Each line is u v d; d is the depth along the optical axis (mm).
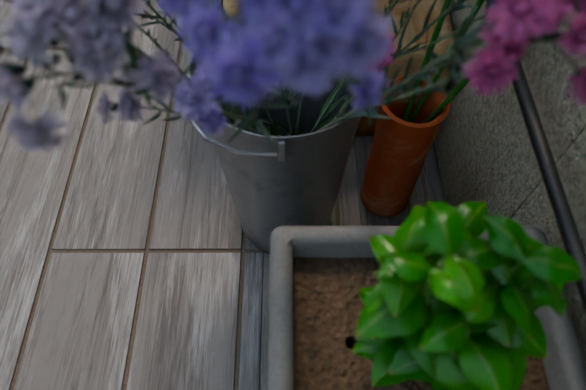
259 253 776
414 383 409
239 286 748
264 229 688
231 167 573
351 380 410
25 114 914
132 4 214
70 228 793
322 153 522
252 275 756
